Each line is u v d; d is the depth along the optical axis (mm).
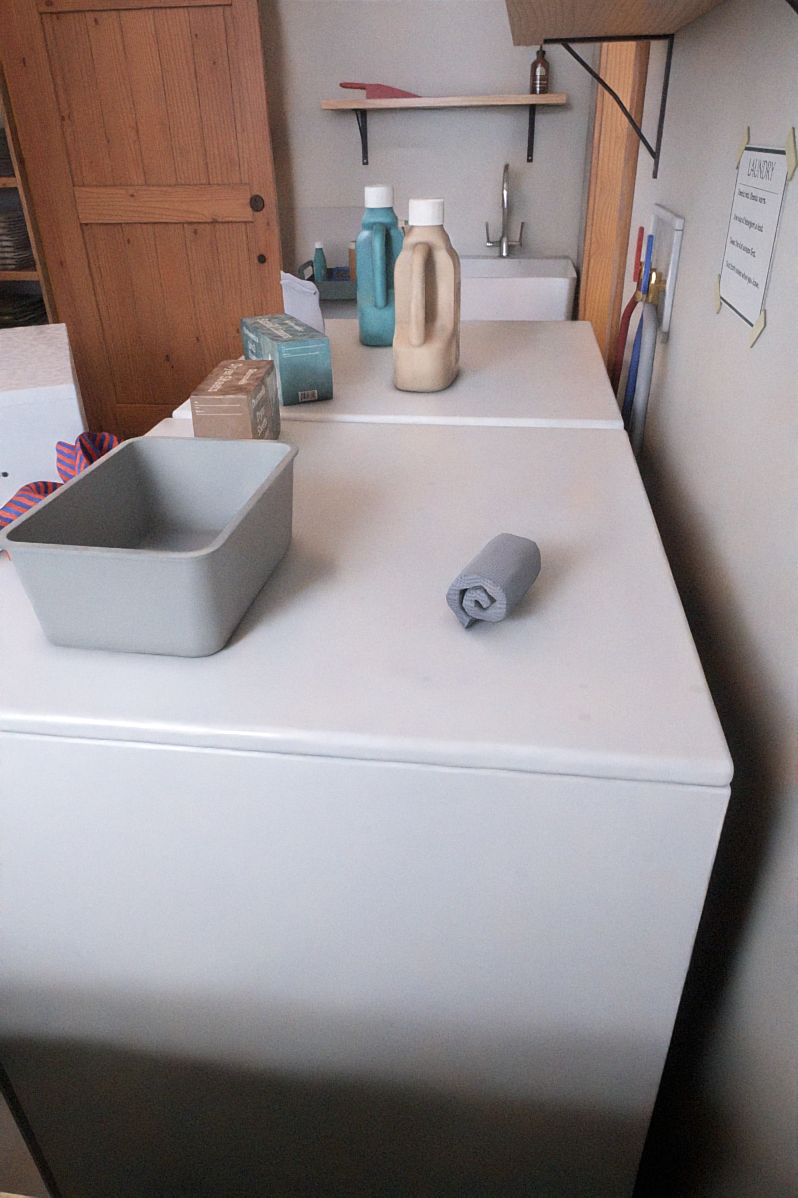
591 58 3109
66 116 3091
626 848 572
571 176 3314
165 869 650
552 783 551
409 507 892
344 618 693
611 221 2732
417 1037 716
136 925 691
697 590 1000
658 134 1432
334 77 3254
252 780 588
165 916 680
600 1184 796
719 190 989
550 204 3375
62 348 1804
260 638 668
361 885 628
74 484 707
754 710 754
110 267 3351
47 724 588
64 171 3175
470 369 1393
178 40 2918
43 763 608
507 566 659
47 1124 888
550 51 3115
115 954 716
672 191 1303
